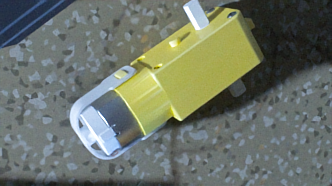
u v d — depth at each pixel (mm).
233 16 210
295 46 247
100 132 197
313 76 253
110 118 198
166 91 203
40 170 212
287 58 246
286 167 253
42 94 209
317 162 259
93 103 206
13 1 56
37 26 70
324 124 258
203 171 238
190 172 236
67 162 216
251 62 214
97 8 213
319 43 252
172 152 232
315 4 248
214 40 207
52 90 211
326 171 262
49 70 209
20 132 208
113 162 223
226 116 239
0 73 203
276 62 245
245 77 240
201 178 238
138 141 209
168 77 202
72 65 212
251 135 244
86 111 200
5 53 203
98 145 212
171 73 203
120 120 199
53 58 209
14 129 207
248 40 212
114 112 199
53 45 209
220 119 238
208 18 220
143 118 201
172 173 233
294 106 251
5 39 66
